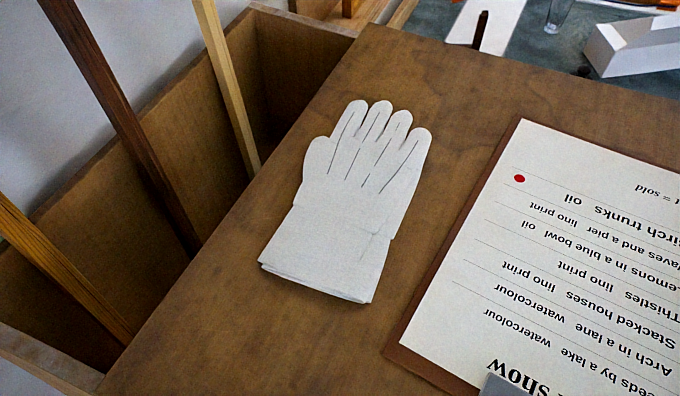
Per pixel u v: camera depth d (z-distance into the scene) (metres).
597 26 1.216
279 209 0.445
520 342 0.368
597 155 0.478
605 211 0.438
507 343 0.367
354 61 0.571
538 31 1.338
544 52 1.284
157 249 0.651
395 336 0.371
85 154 0.533
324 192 0.444
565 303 0.386
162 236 0.651
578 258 0.410
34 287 0.485
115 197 0.543
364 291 0.385
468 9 1.394
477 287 0.394
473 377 0.353
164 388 0.352
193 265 0.411
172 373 0.358
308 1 0.848
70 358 0.384
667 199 0.446
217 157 0.709
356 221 0.423
